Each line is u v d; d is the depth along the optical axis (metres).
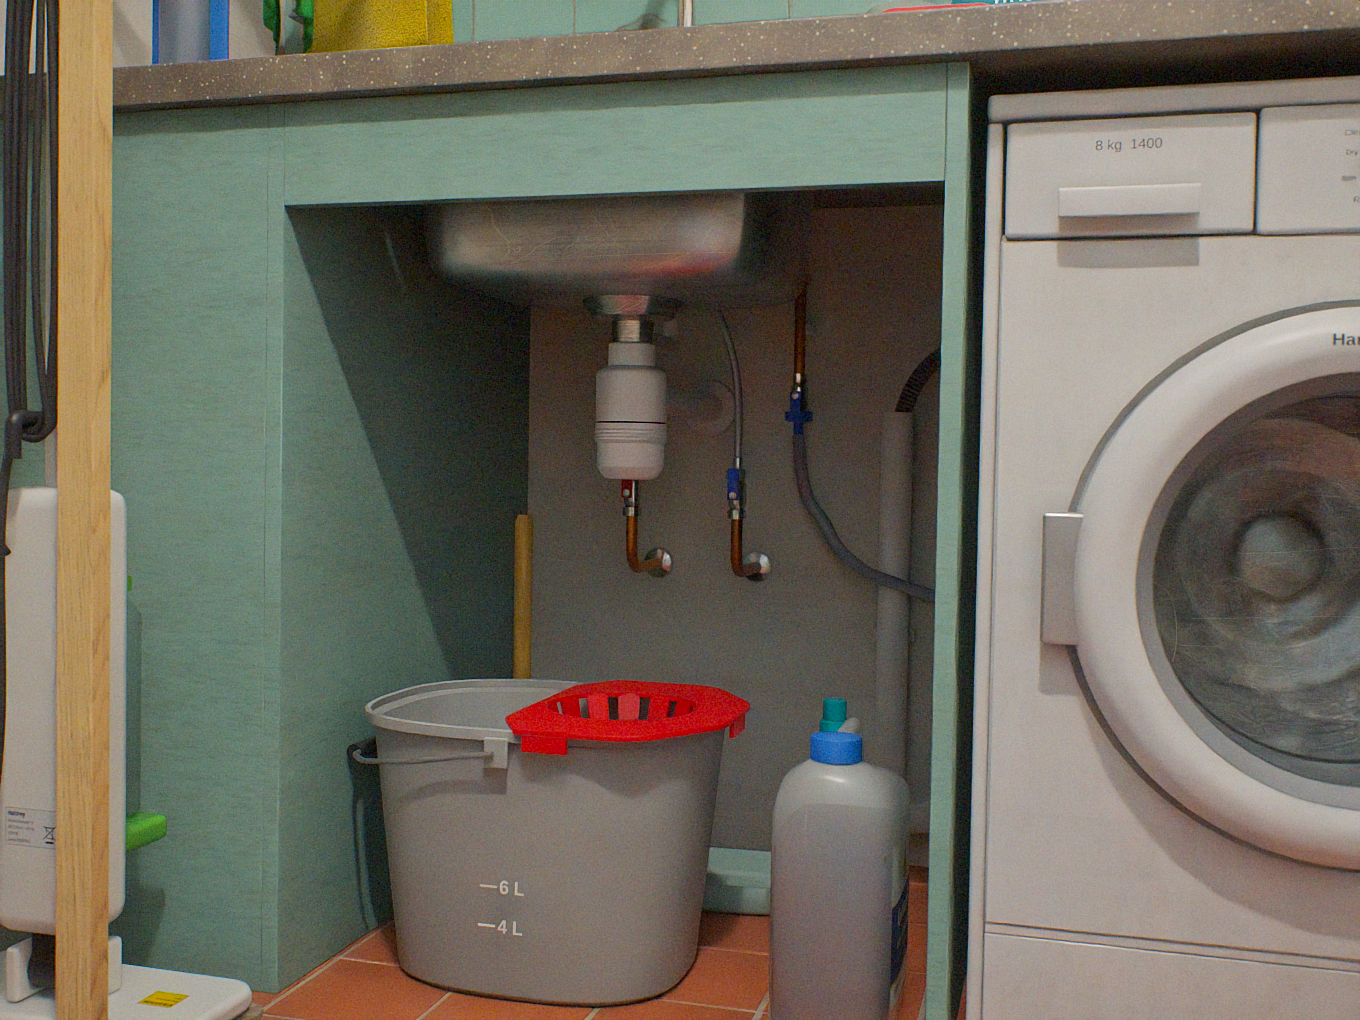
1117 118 1.144
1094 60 1.129
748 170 1.186
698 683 1.874
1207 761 1.083
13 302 1.181
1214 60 1.123
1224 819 1.084
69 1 1.055
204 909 1.353
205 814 1.350
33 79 1.359
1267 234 1.103
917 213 1.778
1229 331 1.114
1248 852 1.118
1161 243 1.124
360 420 1.464
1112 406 1.138
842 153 1.164
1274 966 1.117
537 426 1.929
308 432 1.363
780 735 1.845
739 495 1.713
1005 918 1.172
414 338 1.581
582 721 1.318
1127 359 1.134
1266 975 1.118
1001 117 1.154
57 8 1.168
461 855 1.322
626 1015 1.298
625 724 1.306
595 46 1.200
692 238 1.301
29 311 1.391
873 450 1.802
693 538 1.871
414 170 1.272
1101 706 1.120
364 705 1.488
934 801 1.156
